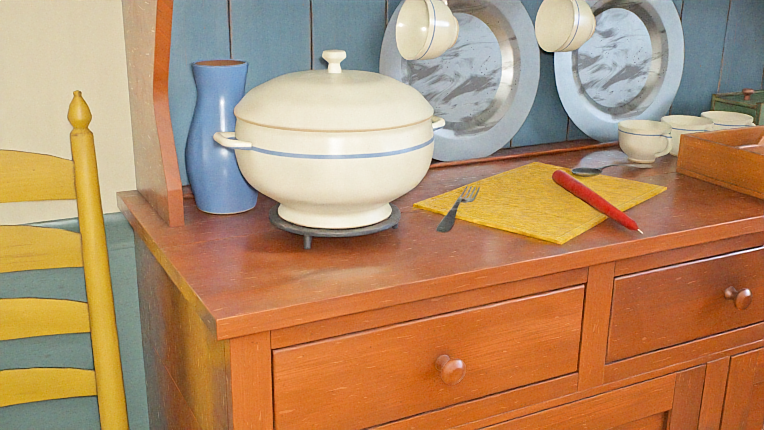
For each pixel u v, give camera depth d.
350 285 0.920
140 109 1.164
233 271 0.955
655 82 1.633
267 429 0.927
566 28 1.312
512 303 1.042
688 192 1.287
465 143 1.449
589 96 1.575
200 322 0.976
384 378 0.982
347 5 1.327
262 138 0.966
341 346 0.942
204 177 1.127
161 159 1.089
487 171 1.393
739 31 1.744
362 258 1.000
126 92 1.223
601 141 1.586
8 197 1.160
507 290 1.033
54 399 1.300
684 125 1.465
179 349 1.097
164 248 1.024
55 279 1.249
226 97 1.113
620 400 1.188
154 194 1.156
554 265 1.023
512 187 1.287
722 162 1.311
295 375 0.924
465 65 1.442
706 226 1.132
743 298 1.201
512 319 1.049
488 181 1.318
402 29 1.197
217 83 1.103
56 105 1.184
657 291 1.159
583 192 1.206
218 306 0.863
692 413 1.272
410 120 0.973
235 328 0.846
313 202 0.978
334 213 1.016
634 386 1.193
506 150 1.537
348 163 0.945
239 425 0.909
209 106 1.114
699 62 1.716
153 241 1.055
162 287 1.141
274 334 0.898
